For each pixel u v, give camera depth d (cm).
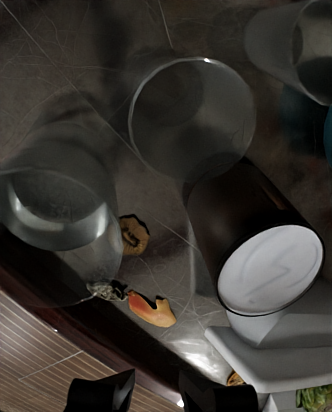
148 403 213.8
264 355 30.0
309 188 33.0
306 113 28.9
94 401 11.9
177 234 33.2
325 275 40.1
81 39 23.2
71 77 24.5
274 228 20.4
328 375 26.4
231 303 23.1
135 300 36.3
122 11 22.6
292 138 29.9
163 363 42.6
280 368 27.2
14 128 25.6
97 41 23.5
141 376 38.2
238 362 28.0
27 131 26.0
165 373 41.2
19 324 157.2
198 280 36.7
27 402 198.9
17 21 21.5
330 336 33.2
